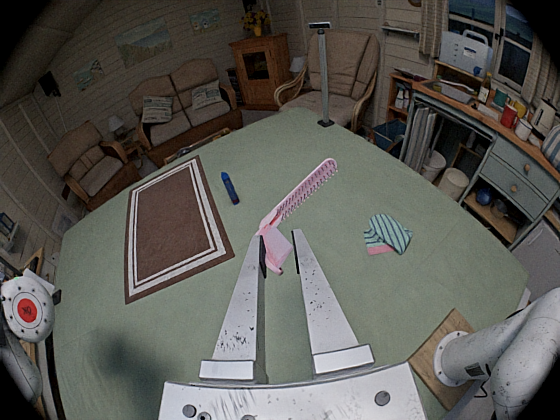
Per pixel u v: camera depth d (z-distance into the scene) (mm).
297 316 438
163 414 54
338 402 57
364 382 61
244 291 131
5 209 782
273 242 210
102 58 1671
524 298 302
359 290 451
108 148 2016
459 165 1352
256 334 105
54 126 1735
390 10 1083
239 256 560
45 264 760
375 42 1282
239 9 2171
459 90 874
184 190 774
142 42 1845
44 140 1556
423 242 492
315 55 1710
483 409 463
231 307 121
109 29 1467
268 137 925
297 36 2188
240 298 126
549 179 441
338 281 475
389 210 577
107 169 1822
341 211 603
